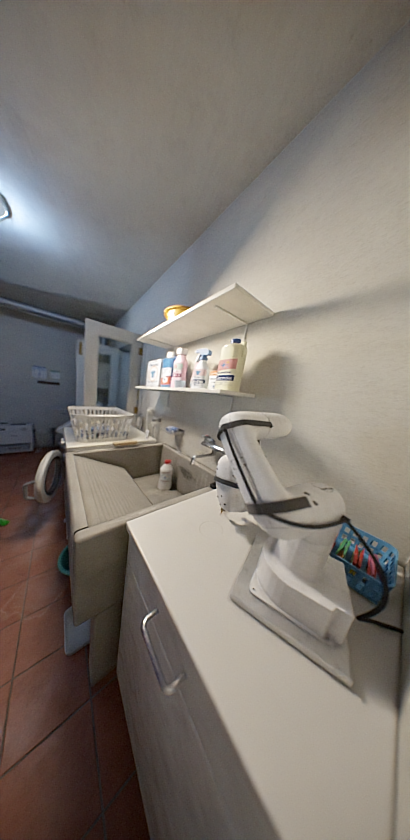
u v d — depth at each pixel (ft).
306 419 1.936
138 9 1.420
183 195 2.708
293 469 2.045
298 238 1.992
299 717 0.665
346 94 1.657
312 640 0.859
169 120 1.980
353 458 1.629
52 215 3.241
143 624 1.048
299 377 1.990
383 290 1.474
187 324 2.743
